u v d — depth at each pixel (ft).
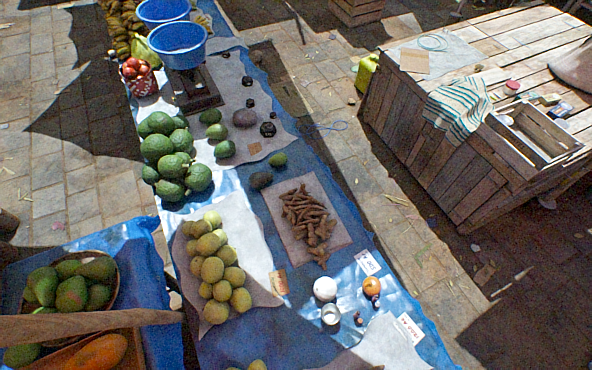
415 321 3.866
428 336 3.772
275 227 4.563
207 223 4.168
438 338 3.898
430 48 7.190
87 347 2.821
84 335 3.164
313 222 4.248
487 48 7.257
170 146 4.682
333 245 4.372
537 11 8.330
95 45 11.194
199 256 3.976
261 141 5.517
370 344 3.700
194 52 4.925
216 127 5.266
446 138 6.172
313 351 3.651
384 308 3.945
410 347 3.687
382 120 8.238
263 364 3.422
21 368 2.872
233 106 6.020
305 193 4.522
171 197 4.539
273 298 3.971
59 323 1.591
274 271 4.172
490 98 6.232
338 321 3.846
